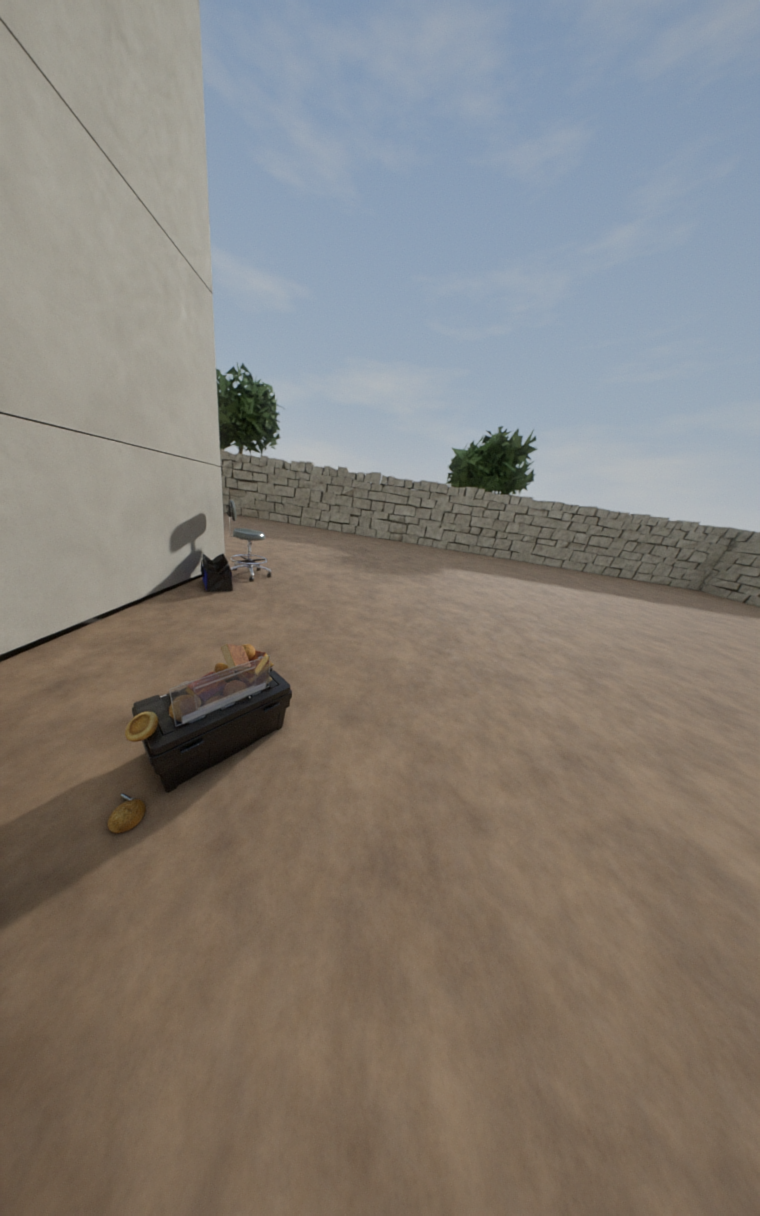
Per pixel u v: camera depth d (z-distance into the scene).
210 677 0.893
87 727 0.907
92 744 0.856
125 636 1.420
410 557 5.117
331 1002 0.483
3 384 0.993
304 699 1.181
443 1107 0.412
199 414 2.040
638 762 1.126
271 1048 0.435
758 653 2.752
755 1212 0.376
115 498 1.498
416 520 7.008
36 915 0.525
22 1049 0.406
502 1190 0.366
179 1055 0.419
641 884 0.721
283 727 1.026
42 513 1.179
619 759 1.126
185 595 2.011
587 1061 0.466
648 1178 0.386
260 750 0.922
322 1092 0.409
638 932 0.631
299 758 0.916
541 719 1.291
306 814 0.759
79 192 1.111
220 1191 0.343
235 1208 0.336
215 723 0.757
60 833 0.643
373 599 2.553
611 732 1.278
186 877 0.605
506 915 0.624
